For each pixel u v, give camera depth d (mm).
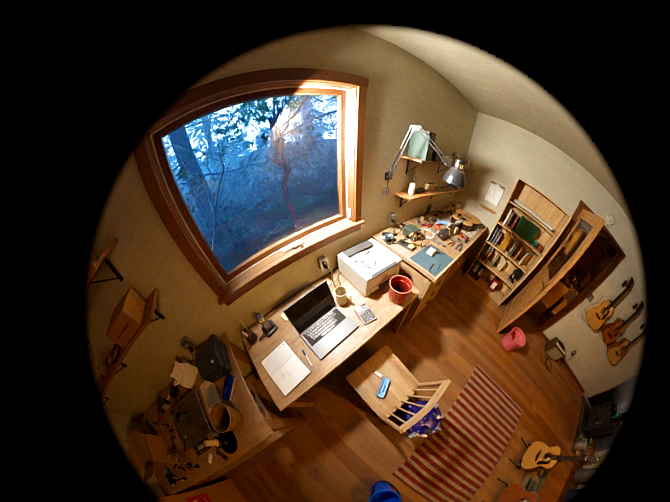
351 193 973
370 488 948
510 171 1130
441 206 1977
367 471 1072
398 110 583
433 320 1995
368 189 1013
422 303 1620
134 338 224
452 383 1564
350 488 960
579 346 1201
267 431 604
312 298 974
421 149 832
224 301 736
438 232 1481
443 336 1877
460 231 1607
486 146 1126
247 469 904
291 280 1109
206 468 369
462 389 1522
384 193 1112
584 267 2896
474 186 1672
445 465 1067
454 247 1405
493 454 1047
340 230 1081
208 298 673
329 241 1108
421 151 845
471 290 2327
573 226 772
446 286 2330
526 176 1000
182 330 598
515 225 1522
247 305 934
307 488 915
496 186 1420
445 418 1354
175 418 403
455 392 1507
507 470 880
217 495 452
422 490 928
